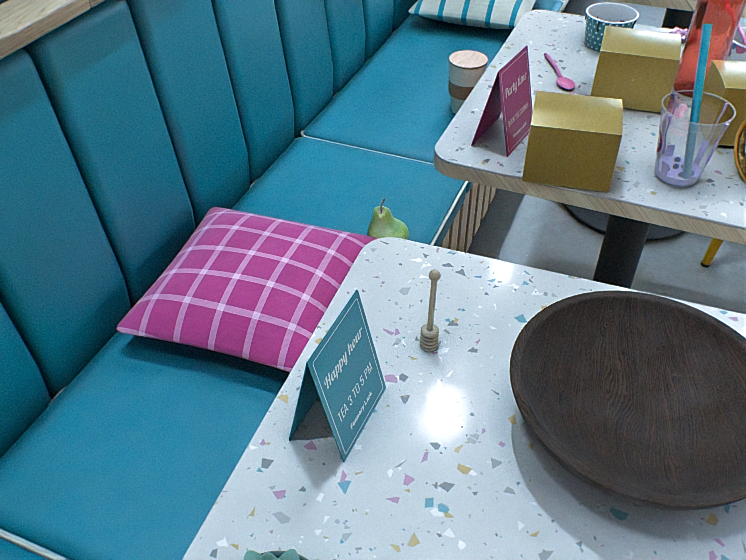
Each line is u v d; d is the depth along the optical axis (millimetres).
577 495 661
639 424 705
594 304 757
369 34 1983
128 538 954
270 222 1295
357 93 1861
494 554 620
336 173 1590
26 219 1012
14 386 1044
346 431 687
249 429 1085
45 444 1066
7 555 939
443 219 1482
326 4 1731
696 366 731
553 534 633
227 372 1169
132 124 1175
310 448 702
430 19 2209
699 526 638
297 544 628
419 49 2055
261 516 648
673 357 744
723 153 1086
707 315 735
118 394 1136
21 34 931
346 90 1874
